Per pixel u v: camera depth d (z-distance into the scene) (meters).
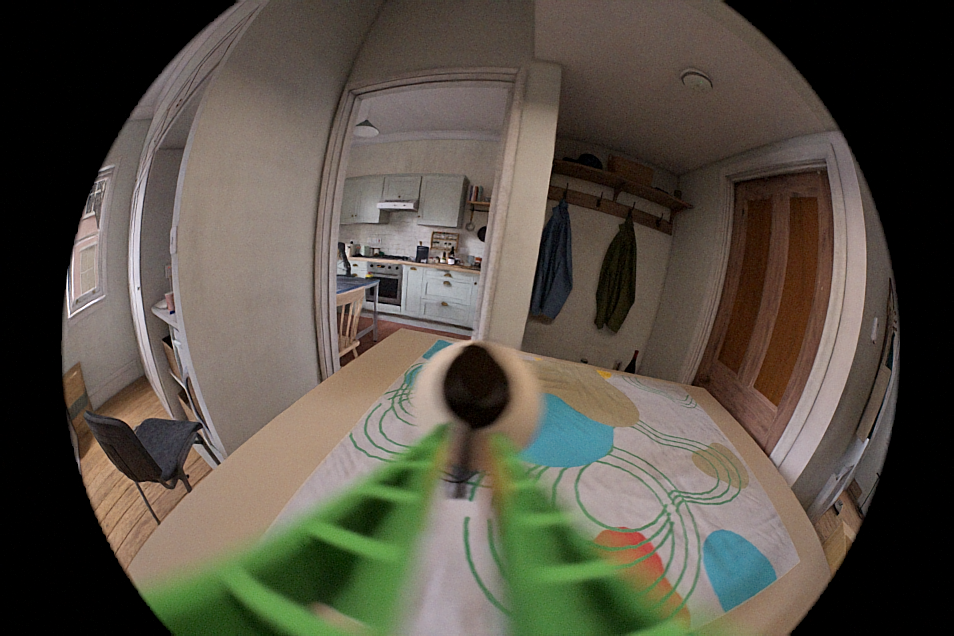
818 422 0.269
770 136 0.297
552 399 0.698
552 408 0.655
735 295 0.881
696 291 1.181
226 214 0.508
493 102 2.080
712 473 0.417
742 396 0.761
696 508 0.331
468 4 0.467
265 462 0.323
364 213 3.411
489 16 0.509
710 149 0.743
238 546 0.168
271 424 0.410
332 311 1.246
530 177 0.839
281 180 0.699
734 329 0.886
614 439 0.550
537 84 0.672
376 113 2.331
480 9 0.485
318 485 0.325
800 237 0.380
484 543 0.297
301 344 1.108
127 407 0.610
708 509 0.320
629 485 0.411
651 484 0.410
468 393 0.076
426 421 0.118
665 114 0.683
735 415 0.783
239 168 0.475
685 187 1.210
